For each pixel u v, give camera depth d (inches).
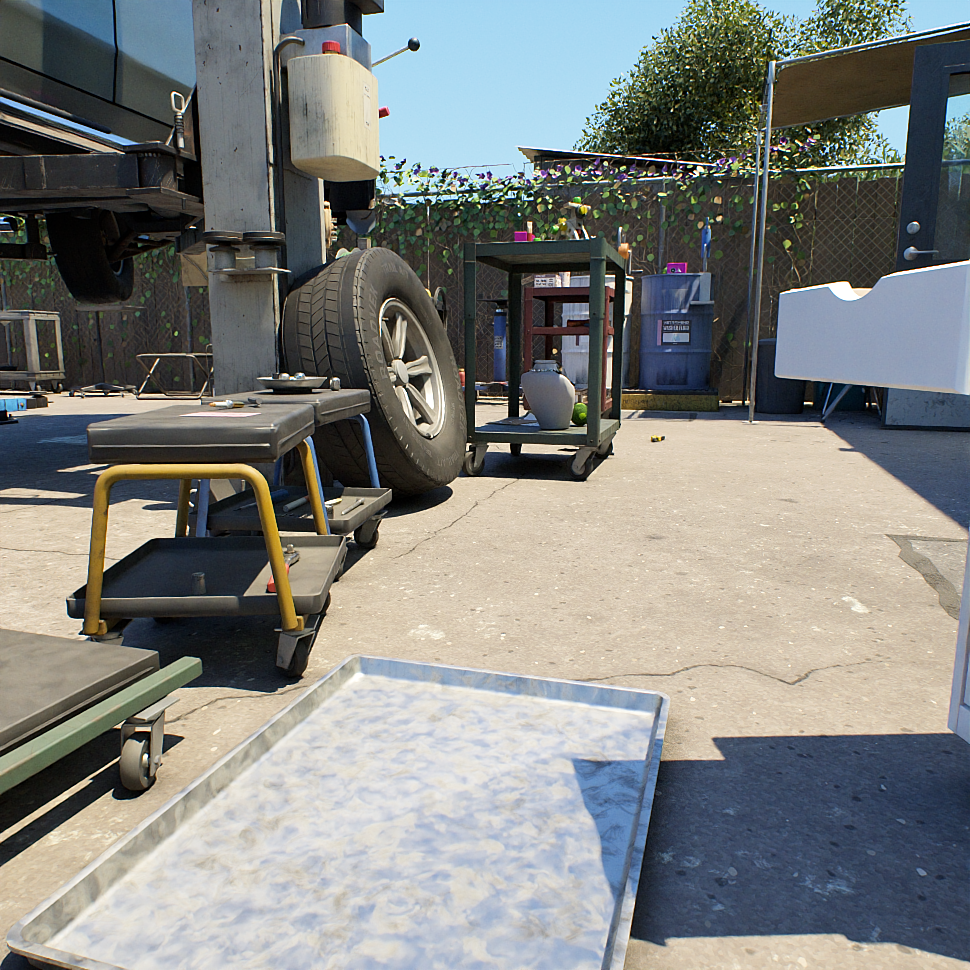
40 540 78.89
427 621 55.53
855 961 24.78
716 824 31.90
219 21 84.98
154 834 30.15
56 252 174.78
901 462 131.91
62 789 34.45
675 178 253.95
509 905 27.19
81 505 96.35
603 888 28.04
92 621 42.17
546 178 268.00
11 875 28.84
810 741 38.61
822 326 26.82
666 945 25.45
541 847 30.34
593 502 98.06
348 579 65.58
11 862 29.57
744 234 253.70
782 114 226.21
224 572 51.32
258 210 87.43
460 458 101.51
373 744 38.22
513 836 31.02
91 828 31.65
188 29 117.84
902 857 29.83
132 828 31.65
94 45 101.07
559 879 28.52
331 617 56.36
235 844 30.53
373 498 76.26
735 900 27.52
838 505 96.12
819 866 29.31
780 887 28.18
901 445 154.69
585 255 123.09
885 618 56.10
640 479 115.09
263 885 28.21
